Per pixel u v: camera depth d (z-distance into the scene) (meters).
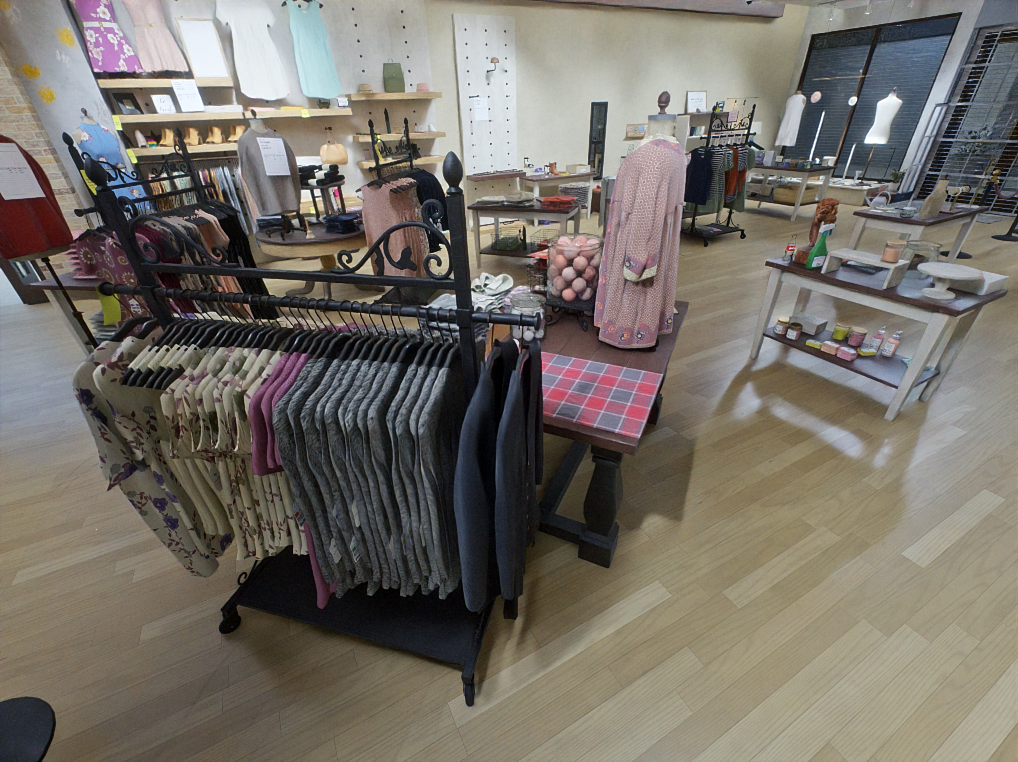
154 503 1.455
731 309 4.202
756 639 1.615
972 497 2.150
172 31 4.729
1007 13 6.376
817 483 2.261
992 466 2.324
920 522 2.034
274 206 3.900
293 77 5.368
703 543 1.975
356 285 4.876
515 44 6.429
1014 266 4.980
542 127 7.174
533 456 1.363
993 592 1.738
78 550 2.053
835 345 2.928
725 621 1.675
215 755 1.371
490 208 5.060
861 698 1.446
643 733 1.384
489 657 1.592
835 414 2.751
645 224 1.640
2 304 4.989
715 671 1.528
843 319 3.931
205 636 1.690
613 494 1.682
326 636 1.675
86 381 1.230
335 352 1.167
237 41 4.794
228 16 4.675
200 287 2.874
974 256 5.332
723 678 1.509
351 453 1.043
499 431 0.921
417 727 1.417
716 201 5.829
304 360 1.132
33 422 2.961
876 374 2.718
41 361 3.734
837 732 1.370
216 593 1.843
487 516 1.041
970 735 1.353
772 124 9.505
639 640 1.625
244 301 1.182
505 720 1.425
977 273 2.269
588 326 2.230
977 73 6.980
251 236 5.909
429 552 1.190
